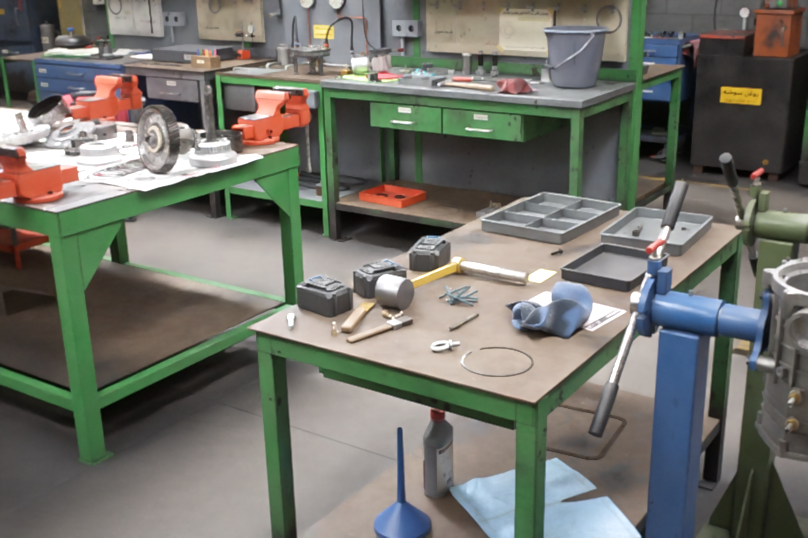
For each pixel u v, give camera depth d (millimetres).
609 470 2690
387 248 5356
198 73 5733
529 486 1871
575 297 2131
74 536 2834
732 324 1846
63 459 3256
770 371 1797
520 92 4633
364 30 5639
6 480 3137
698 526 2816
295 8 5954
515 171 5465
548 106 4546
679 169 6952
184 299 4036
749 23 7006
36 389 3286
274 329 2154
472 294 2335
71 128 3881
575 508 2508
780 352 1771
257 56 6258
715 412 2955
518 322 2129
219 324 3768
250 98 5668
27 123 4358
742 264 4979
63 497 3034
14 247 4416
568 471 2680
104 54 6354
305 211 6107
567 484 2618
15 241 4407
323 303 2212
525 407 1825
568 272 2404
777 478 2651
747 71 6440
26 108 6821
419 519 2421
